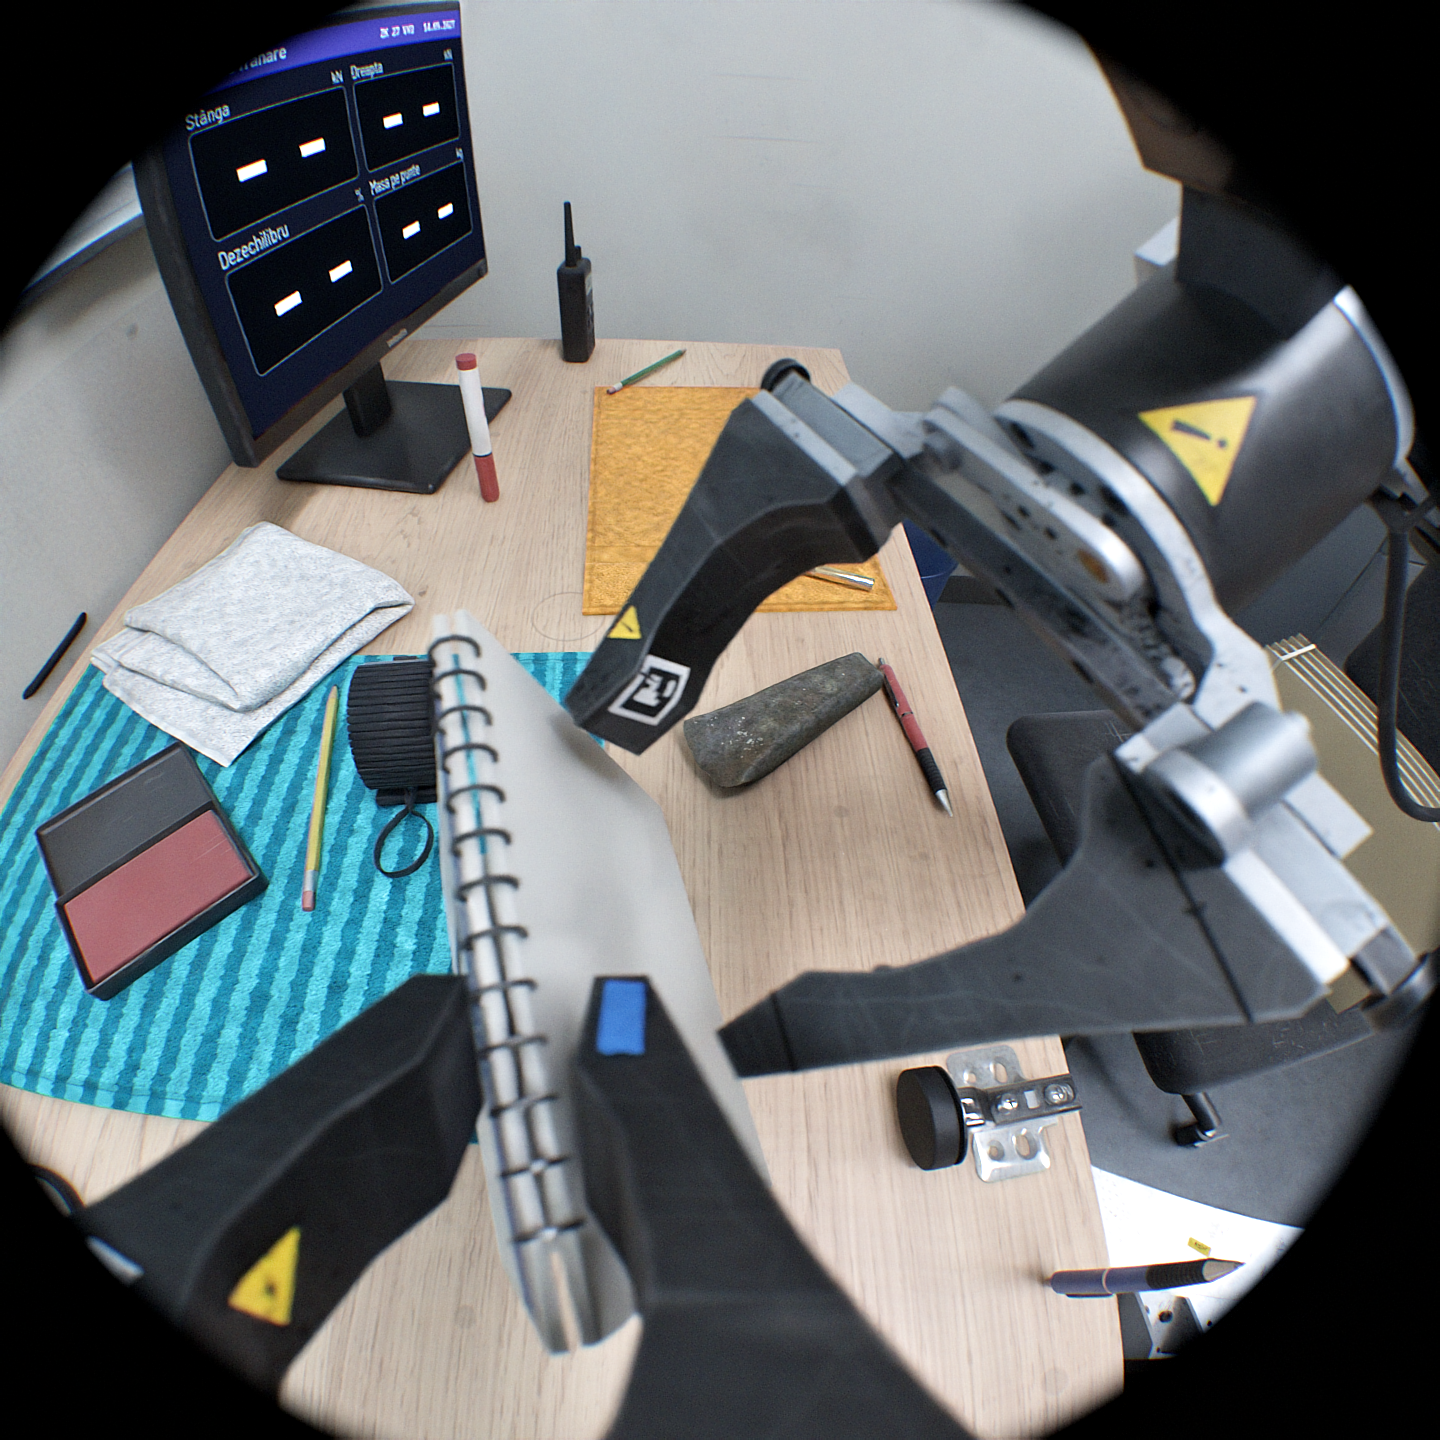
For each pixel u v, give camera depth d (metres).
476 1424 0.237
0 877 0.373
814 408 0.152
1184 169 0.081
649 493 0.658
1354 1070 1.000
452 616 0.543
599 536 0.611
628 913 0.171
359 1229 0.080
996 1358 0.257
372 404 0.696
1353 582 0.892
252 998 0.343
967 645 1.645
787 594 0.569
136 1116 0.303
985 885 0.408
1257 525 0.093
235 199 0.406
